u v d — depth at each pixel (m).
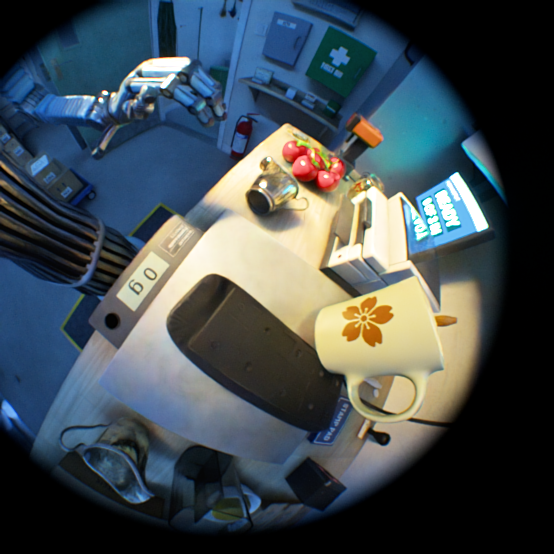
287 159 0.327
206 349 0.110
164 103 1.556
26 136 1.245
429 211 0.228
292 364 0.129
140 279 0.176
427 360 0.052
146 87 0.088
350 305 0.140
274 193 0.220
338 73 0.445
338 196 0.347
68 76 0.471
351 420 0.177
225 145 1.481
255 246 0.205
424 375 0.053
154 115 1.424
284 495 0.103
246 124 1.061
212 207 0.266
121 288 0.169
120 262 0.568
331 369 0.132
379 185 0.270
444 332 0.165
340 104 0.642
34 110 0.143
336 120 0.707
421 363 0.056
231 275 0.188
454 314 0.158
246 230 0.210
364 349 0.100
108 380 0.124
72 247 0.346
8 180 0.131
